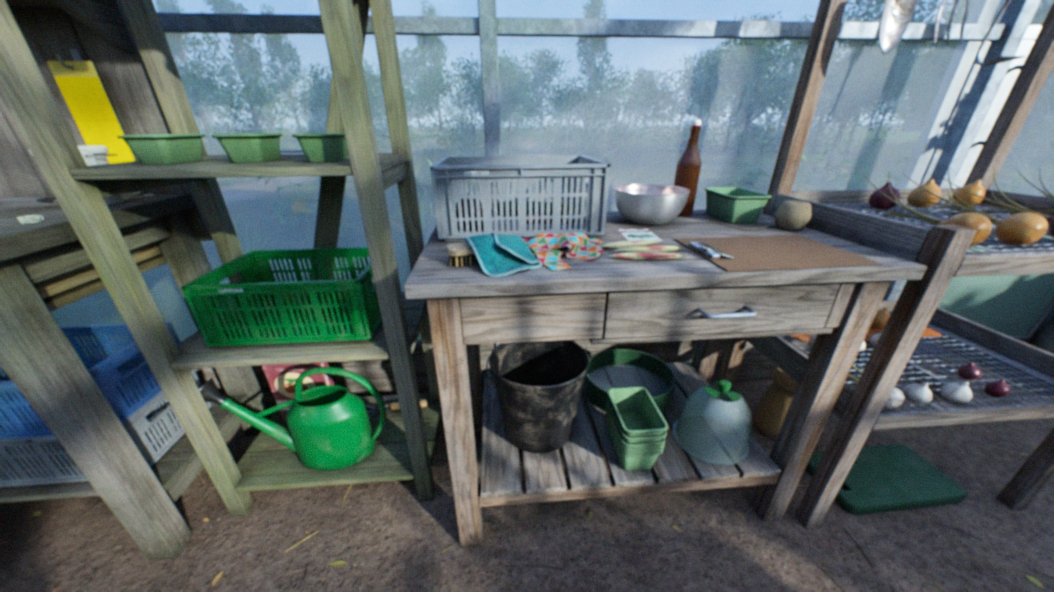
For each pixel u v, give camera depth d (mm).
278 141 906
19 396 905
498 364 1126
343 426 1116
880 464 1277
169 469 1073
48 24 916
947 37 947
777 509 1113
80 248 864
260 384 1548
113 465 893
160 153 792
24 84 654
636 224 1076
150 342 883
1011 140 1153
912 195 1169
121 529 1126
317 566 1028
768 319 817
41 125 679
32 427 949
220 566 1030
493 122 1182
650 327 801
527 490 986
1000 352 1202
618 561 1035
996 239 921
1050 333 1863
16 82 649
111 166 774
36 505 1200
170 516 1037
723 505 1186
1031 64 1081
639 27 1118
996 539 1085
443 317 741
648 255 784
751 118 14675
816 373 915
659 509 1174
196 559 1047
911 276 755
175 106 978
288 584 988
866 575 1000
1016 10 1176
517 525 1130
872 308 817
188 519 1154
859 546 1068
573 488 997
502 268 732
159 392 1105
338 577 1003
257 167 741
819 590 968
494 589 975
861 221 902
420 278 704
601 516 1154
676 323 802
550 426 1034
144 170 726
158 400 1102
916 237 786
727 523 1132
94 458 873
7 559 1050
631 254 786
